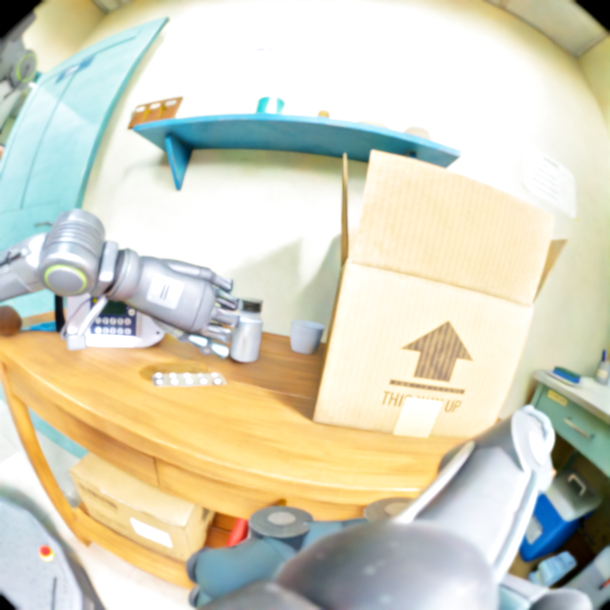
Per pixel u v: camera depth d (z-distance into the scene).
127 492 0.434
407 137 0.443
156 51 0.553
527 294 0.251
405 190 0.234
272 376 0.422
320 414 0.302
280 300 0.696
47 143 0.529
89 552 0.375
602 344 0.635
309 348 0.567
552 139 0.526
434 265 0.259
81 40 0.462
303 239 0.666
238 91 0.595
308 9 0.497
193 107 0.610
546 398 0.567
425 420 0.290
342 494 0.202
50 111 0.486
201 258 0.690
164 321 0.302
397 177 0.230
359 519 0.052
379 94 0.574
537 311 0.647
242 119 0.458
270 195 0.652
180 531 0.404
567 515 0.337
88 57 0.439
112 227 0.691
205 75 0.584
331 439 0.275
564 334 0.649
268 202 0.655
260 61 0.567
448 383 0.280
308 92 0.588
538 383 0.684
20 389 0.278
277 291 0.692
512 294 0.255
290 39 0.542
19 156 0.524
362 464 0.235
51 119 0.504
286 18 0.515
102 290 0.232
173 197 0.666
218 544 0.538
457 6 0.403
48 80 0.433
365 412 0.296
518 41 0.408
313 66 0.566
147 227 0.685
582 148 0.503
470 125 0.566
